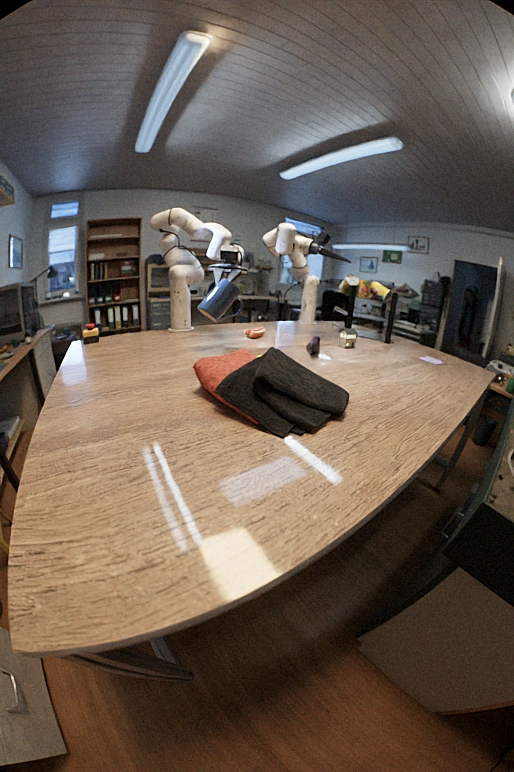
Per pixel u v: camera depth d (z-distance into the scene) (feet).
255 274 13.640
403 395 1.958
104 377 1.919
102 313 10.442
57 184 5.584
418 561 2.952
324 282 17.060
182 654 1.753
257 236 13.054
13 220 4.669
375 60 1.218
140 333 3.538
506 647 0.485
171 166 6.781
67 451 1.030
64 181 5.581
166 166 6.715
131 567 0.594
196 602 0.530
